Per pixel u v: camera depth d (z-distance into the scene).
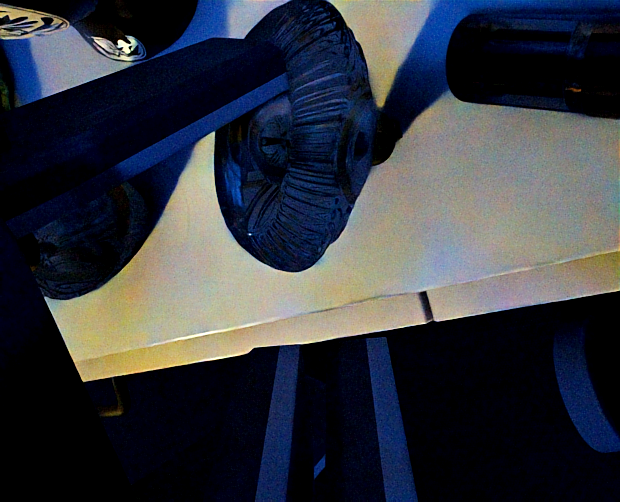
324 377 1.482
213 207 0.349
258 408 0.086
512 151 0.255
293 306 0.328
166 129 0.108
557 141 0.245
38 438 0.090
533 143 0.250
